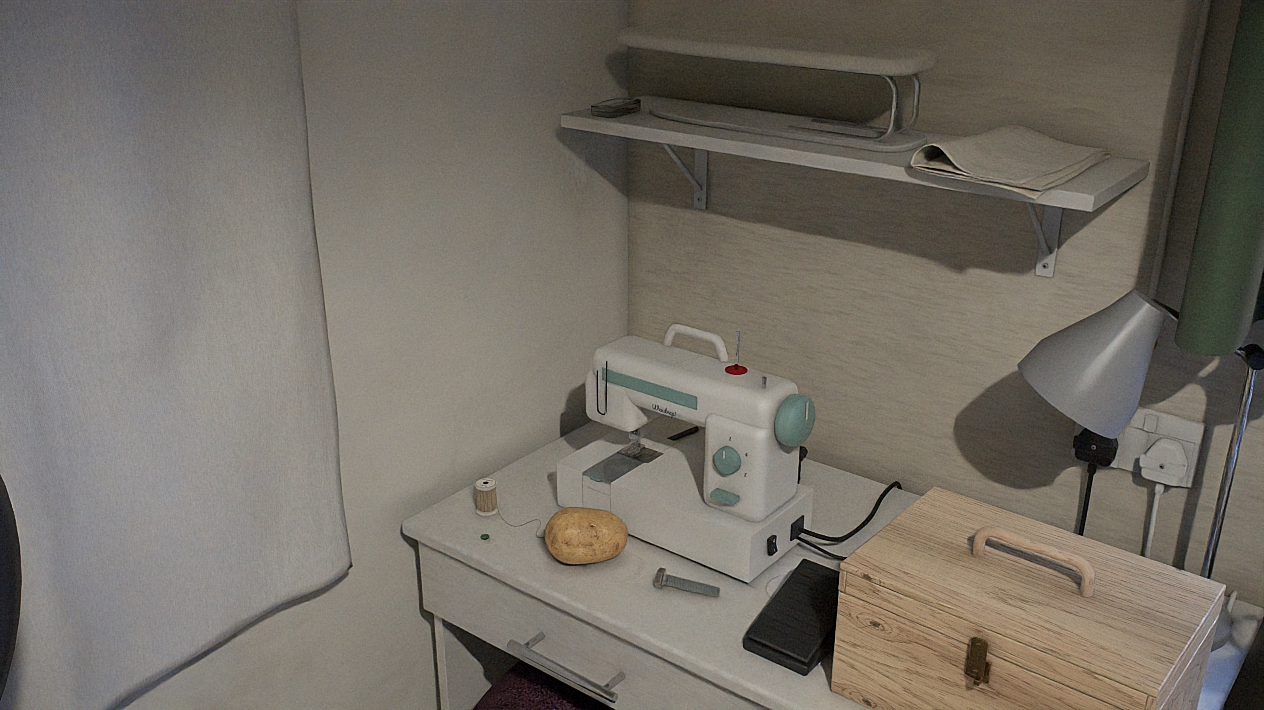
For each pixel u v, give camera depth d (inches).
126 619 47.55
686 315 70.77
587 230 68.48
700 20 63.71
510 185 62.28
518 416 67.51
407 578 63.24
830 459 67.29
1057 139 53.60
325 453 53.97
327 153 52.22
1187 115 49.28
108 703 46.96
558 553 55.42
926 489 63.83
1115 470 56.72
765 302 66.78
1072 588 43.76
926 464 63.34
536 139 63.05
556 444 68.82
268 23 46.12
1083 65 51.89
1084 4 51.08
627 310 73.67
